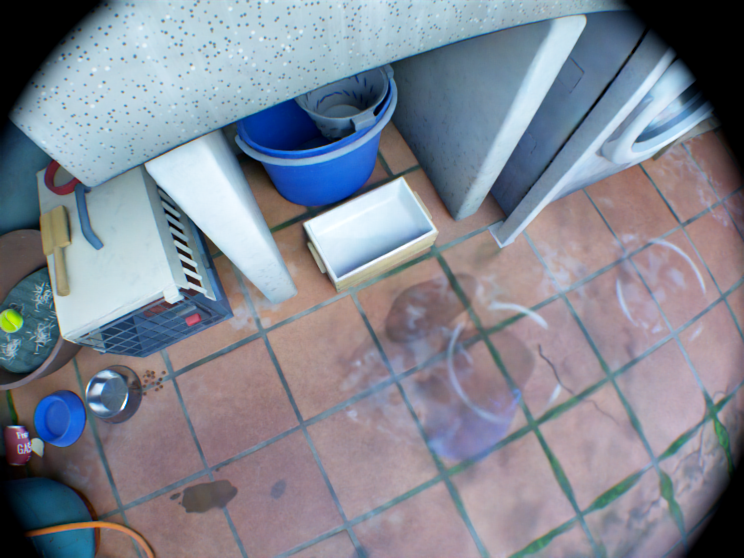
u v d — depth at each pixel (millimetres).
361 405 878
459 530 808
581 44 523
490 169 762
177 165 372
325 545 801
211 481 835
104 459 843
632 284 952
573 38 452
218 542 800
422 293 945
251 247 607
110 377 881
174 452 849
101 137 199
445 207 1005
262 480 835
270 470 841
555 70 513
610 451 847
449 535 805
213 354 908
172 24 161
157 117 208
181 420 868
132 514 811
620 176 1036
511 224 884
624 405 875
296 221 996
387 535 806
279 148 992
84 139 194
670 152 1065
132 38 157
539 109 689
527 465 842
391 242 965
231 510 818
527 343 913
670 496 813
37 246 859
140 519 808
